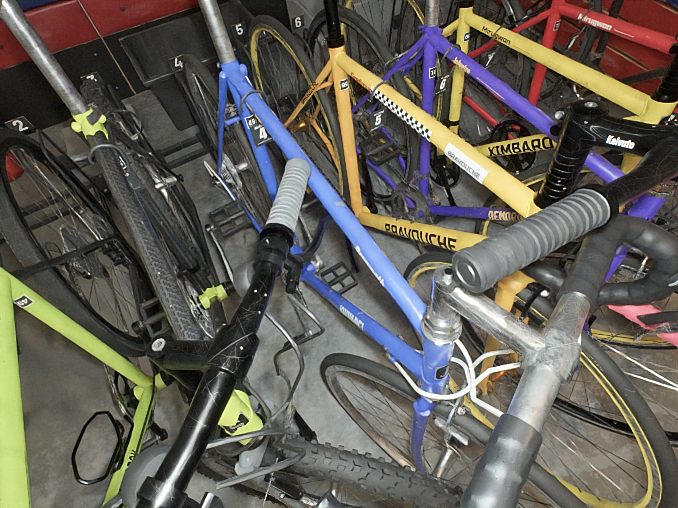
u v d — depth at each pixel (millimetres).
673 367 1137
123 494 225
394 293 406
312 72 876
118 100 1186
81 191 1143
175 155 1591
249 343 277
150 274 454
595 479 996
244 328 280
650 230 355
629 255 612
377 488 478
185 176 1533
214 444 261
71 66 1545
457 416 489
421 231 760
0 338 475
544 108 1711
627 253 616
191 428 234
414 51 777
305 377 1134
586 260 329
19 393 446
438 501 492
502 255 240
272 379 1132
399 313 1232
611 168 560
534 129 1135
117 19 1494
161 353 296
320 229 435
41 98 1575
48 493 994
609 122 345
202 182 1516
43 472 1018
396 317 1225
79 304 711
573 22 1894
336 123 911
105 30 1501
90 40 1503
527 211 474
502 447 238
